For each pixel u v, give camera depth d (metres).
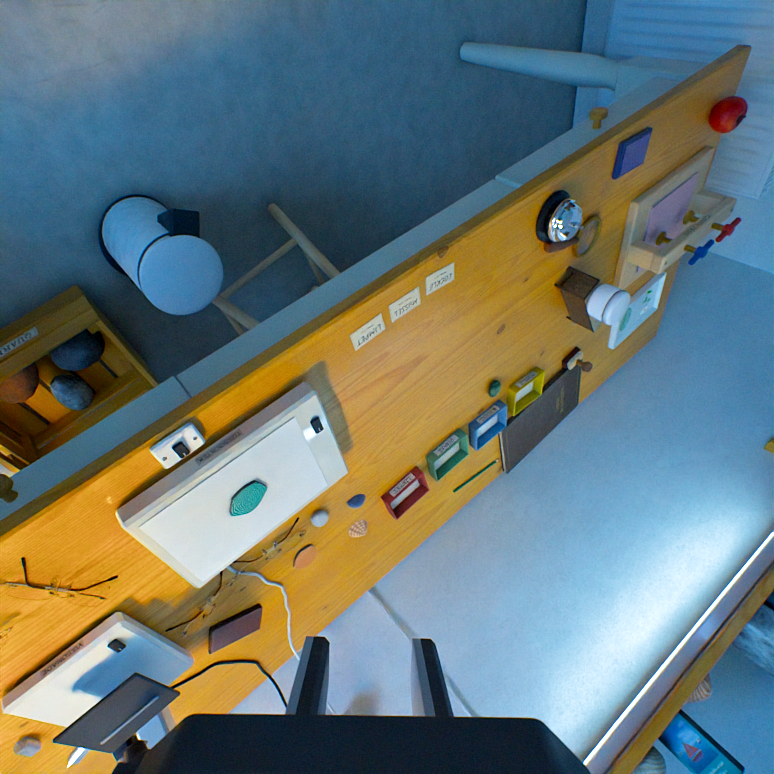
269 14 1.126
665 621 1.115
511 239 0.862
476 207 0.902
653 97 1.042
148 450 0.622
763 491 1.262
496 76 1.617
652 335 1.590
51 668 0.686
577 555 1.240
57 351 1.148
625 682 1.056
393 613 1.227
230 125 1.194
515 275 0.927
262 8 1.111
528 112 1.793
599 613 1.148
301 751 0.117
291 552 0.944
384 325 0.772
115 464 0.605
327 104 1.315
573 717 1.033
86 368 1.273
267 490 0.744
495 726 0.126
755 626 0.942
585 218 0.975
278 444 0.706
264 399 0.699
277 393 0.709
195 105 1.127
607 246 1.091
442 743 0.121
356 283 0.818
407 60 1.393
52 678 0.682
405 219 1.695
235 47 1.117
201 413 0.643
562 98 1.865
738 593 1.017
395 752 0.117
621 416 1.473
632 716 0.919
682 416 1.437
